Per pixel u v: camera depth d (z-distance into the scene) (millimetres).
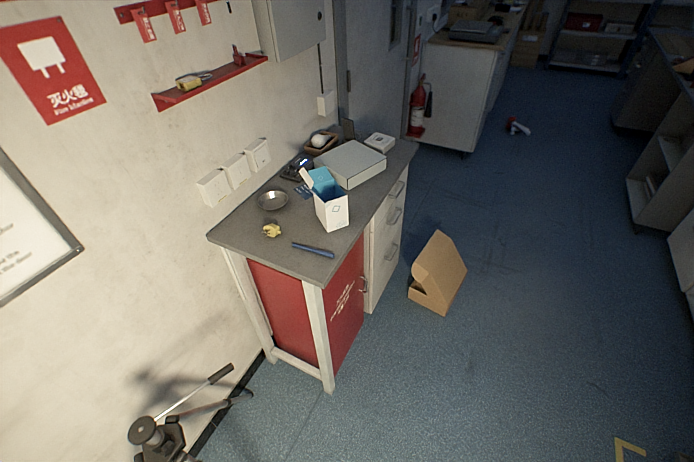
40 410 760
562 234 2278
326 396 1534
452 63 2536
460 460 1345
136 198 822
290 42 1068
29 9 556
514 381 1568
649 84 2923
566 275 2020
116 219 792
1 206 592
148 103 781
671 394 1514
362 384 1571
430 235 2294
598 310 1839
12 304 653
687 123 2201
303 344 1455
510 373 1596
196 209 1005
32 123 602
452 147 2962
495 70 2600
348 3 1441
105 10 652
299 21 1078
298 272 936
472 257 2140
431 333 1756
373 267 1494
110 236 791
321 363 1335
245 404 1515
